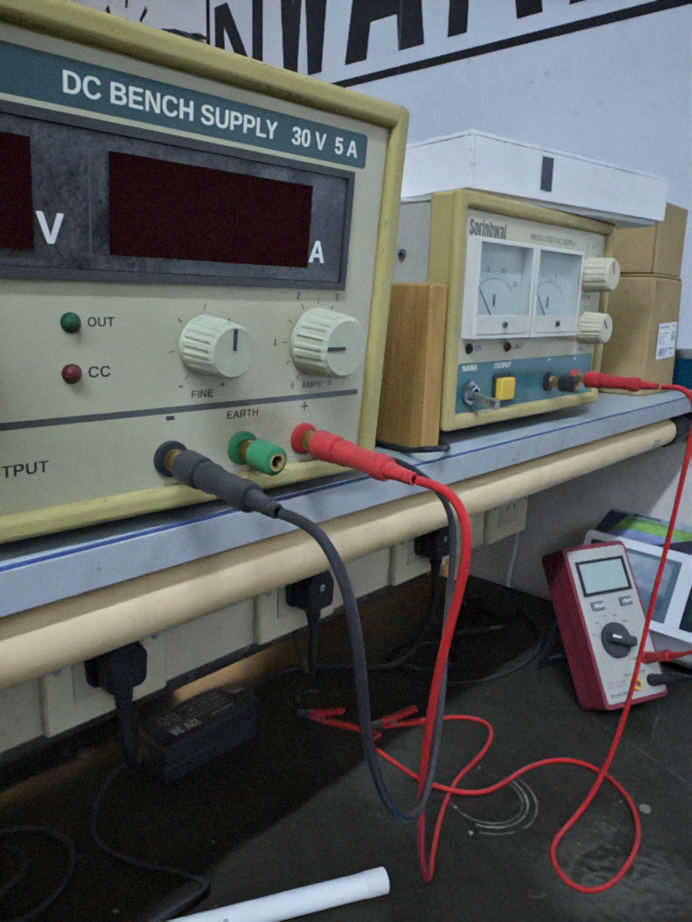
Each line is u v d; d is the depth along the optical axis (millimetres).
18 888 442
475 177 406
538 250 442
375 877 440
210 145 232
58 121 198
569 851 485
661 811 526
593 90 790
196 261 240
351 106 266
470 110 897
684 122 733
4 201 193
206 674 717
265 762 569
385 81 978
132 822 500
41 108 194
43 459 223
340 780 550
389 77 973
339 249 284
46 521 225
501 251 425
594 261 501
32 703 425
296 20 1071
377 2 968
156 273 232
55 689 426
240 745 589
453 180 413
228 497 222
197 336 239
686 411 691
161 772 537
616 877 459
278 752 582
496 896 446
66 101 199
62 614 241
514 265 439
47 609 239
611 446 573
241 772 556
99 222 214
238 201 244
